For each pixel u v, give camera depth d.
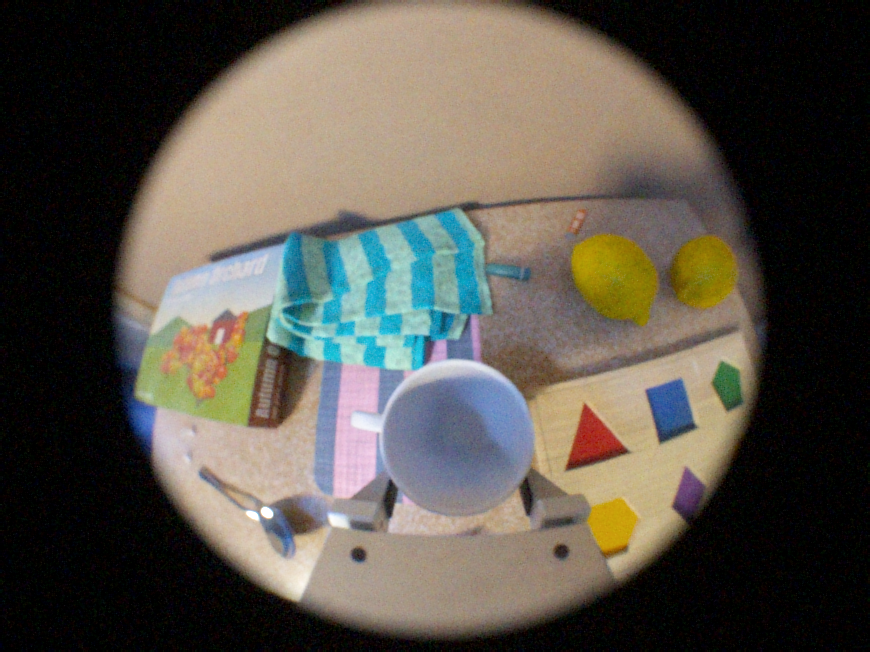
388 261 0.270
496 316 0.259
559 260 0.274
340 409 0.242
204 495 0.216
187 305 0.280
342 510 0.096
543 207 0.312
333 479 0.213
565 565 0.064
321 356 0.260
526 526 0.174
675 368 0.193
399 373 0.248
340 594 0.057
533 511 0.105
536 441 0.194
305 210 0.334
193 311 0.272
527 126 0.241
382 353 0.247
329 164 0.273
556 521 0.088
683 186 0.292
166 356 0.250
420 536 0.084
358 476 0.211
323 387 0.254
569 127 0.238
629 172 0.286
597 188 0.318
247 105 0.184
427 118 0.233
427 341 0.258
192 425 0.260
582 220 0.278
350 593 0.058
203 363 0.232
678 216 0.275
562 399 0.204
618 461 0.173
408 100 0.213
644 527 0.143
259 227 0.350
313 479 0.216
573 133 0.245
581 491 0.169
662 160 0.258
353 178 0.296
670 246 0.258
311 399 0.252
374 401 0.240
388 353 0.246
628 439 0.178
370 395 0.243
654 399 0.192
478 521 0.182
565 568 0.063
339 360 0.257
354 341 0.250
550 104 0.215
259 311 0.246
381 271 0.264
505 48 0.165
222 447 0.241
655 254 0.257
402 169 0.291
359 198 0.327
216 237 0.351
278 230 0.363
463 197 0.338
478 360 0.241
